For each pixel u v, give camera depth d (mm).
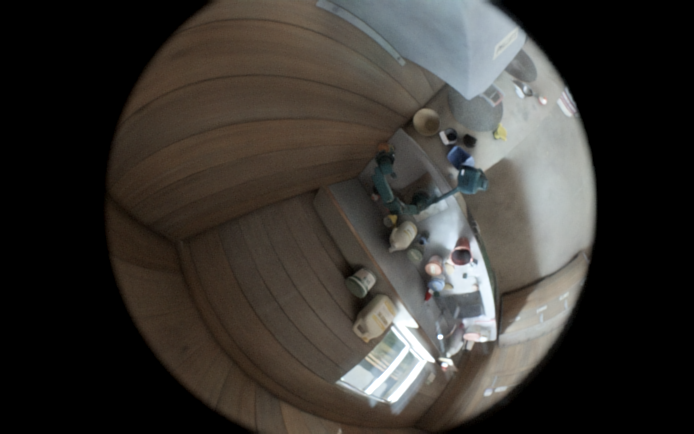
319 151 601
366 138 724
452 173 696
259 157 399
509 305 536
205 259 379
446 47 73
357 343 526
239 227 573
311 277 655
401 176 925
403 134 791
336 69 254
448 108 541
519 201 662
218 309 296
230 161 316
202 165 232
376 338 586
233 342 235
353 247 696
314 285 638
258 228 634
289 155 500
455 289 784
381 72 317
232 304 359
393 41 166
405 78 375
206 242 419
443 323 862
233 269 455
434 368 478
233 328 286
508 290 742
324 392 221
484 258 803
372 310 548
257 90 194
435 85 467
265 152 400
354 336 550
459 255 681
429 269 834
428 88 482
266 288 504
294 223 765
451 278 806
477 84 127
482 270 585
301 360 345
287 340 394
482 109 378
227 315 309
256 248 579
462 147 585
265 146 378
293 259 658
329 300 627
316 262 715
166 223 183
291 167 578
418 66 314
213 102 133
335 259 779
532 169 437
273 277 554
